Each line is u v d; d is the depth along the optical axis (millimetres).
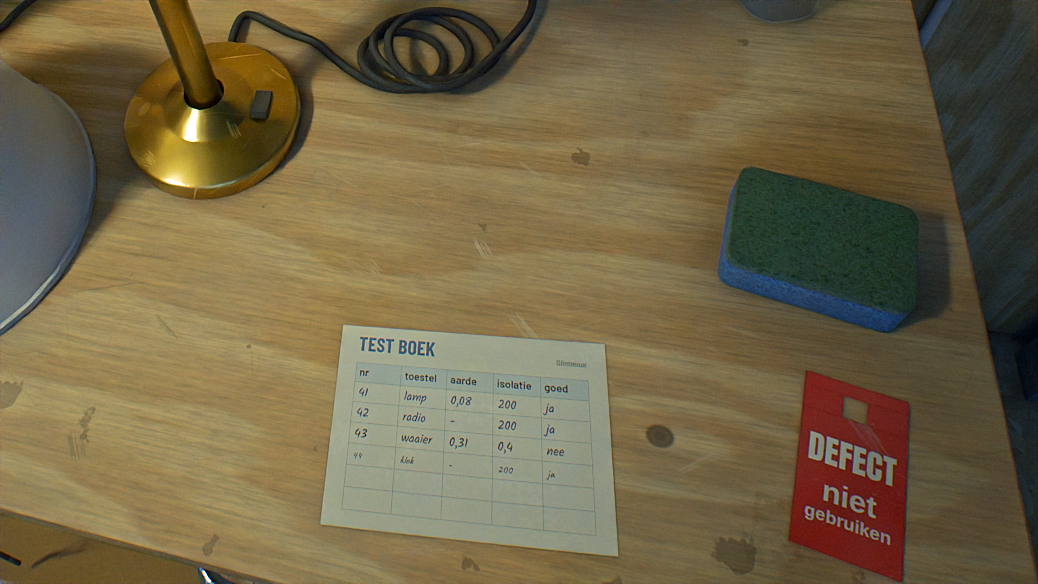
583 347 498
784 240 492
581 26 647
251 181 587
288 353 516
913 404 458
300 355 515
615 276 523
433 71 636
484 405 484
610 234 541
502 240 546
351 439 481
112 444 494
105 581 726
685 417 468
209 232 573
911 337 480
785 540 426
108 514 470
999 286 1192
